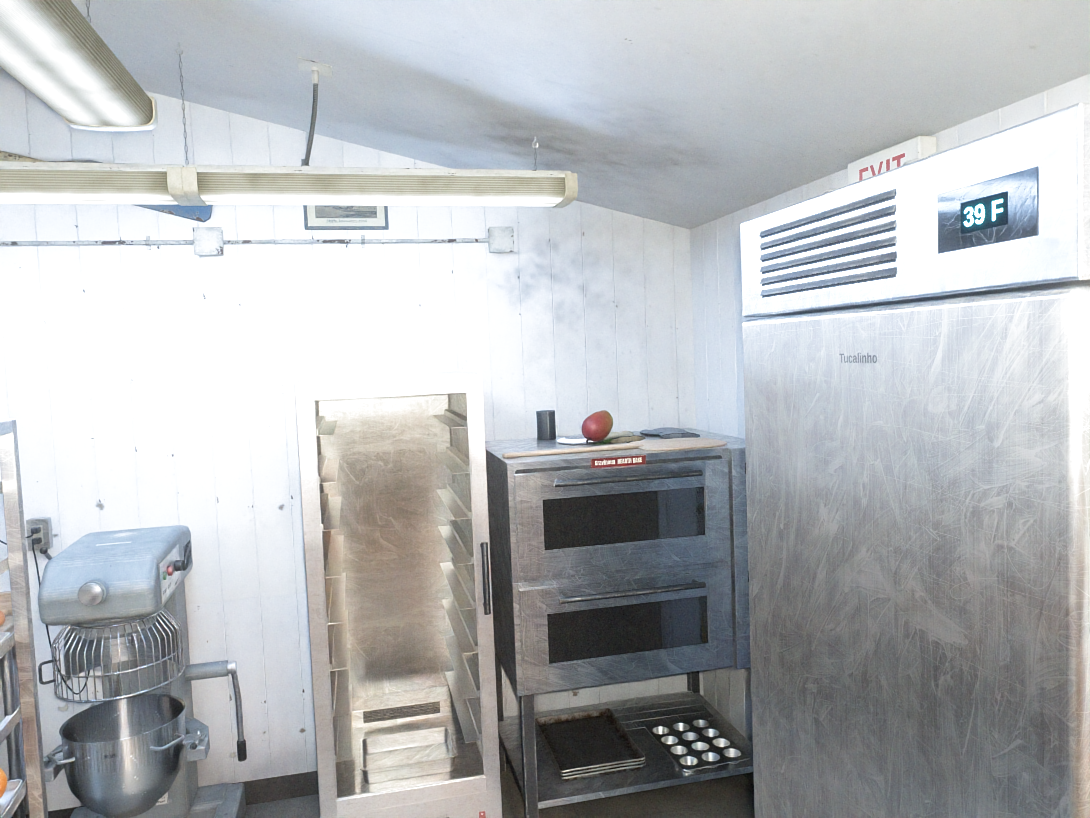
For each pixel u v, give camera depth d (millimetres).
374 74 2486
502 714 3529
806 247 1270
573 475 2787
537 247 3524
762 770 1506
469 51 2177
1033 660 878
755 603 1498
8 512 1484
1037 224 846
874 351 1117
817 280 1251
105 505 3176
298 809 3312
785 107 2147
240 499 3292
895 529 1093
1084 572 821
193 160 3189
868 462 1143
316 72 2514
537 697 3631
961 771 995
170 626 2777
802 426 1307
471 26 2022
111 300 3144
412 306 3413
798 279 1303
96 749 2619
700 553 2912
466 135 2922
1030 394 863
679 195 3167
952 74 1800
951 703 1006
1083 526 818
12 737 3068
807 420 1292
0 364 3066
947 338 978
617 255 3611
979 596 950
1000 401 903
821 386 1248
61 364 3115
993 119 1939
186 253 3198
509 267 3500
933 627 1030
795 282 1312
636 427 3673
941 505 1004
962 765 993
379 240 3348
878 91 1951
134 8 2326
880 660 1141
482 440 2749
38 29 1536
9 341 3069
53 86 1840
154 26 2437
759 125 2305
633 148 2713
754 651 1512
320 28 2214
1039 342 848
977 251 930
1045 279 841
